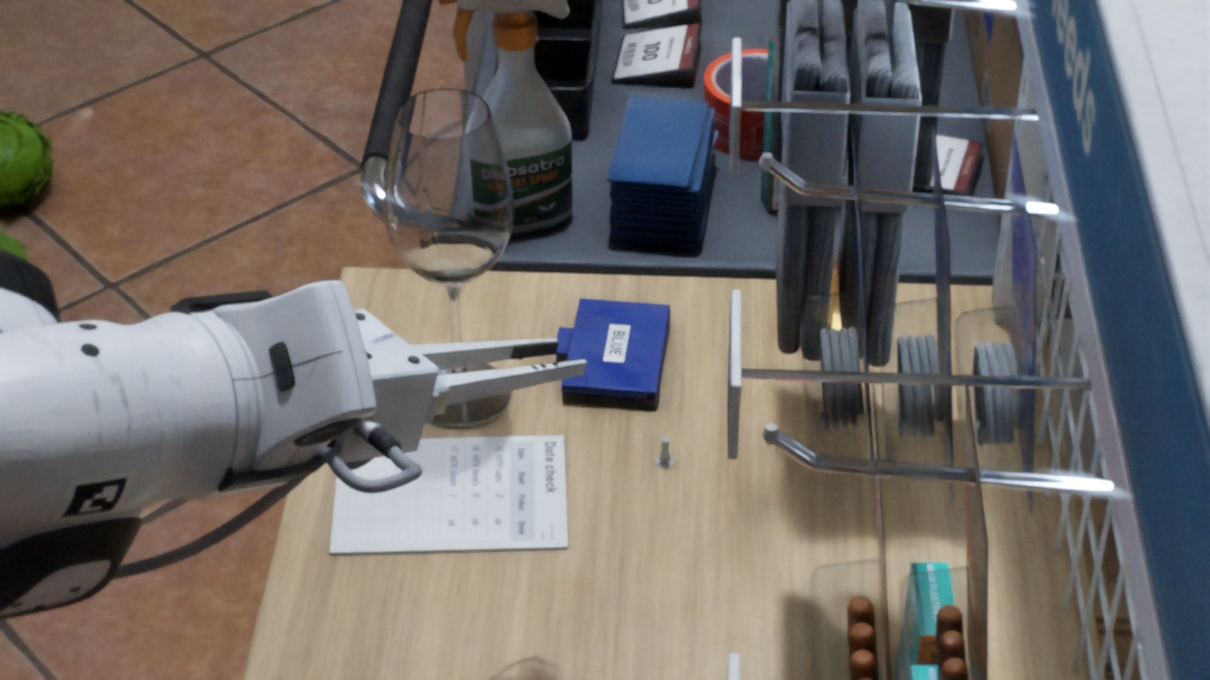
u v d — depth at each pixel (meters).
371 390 0.943
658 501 1.344
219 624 2.488
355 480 0.987
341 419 0.937
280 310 0.951
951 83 1.829
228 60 3.488
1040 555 1.303
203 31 3.563
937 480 0.765
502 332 1.480
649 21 1.900
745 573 1.293
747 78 1.785
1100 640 2.047
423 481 1.356
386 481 0.985
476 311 1.498
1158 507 0.615
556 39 1.805
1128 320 0.666
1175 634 0.587
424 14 1.852
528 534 1.318
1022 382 0.735
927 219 1.670
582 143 1.757
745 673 1.229
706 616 1.265
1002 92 1.665
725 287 1.519
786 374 0.739
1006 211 0.900
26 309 1.004
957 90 1.820
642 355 1.435
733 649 1.244
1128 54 0.699
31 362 0.892
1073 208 0.772
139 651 2.454
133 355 0.921
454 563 1.301
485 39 1.894
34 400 0.883
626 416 1.409
